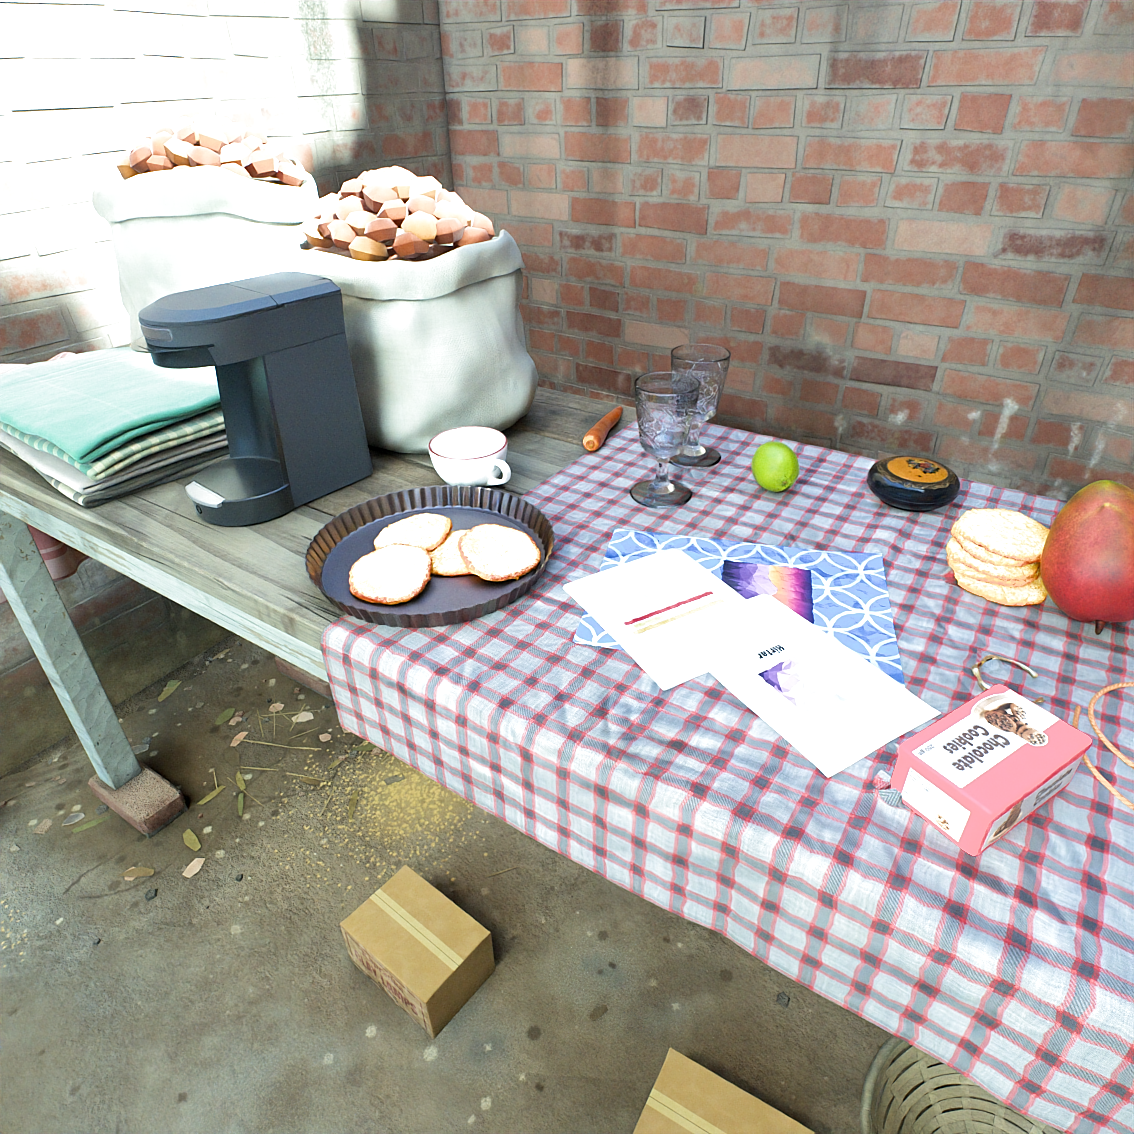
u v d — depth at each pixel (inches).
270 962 59.78
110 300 71.58
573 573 33.59
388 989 56.11
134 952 60.66
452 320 40.41
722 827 22.47
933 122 70.84
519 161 96.39
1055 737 22.39
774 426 93.98
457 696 27.26
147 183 47.04
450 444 41.50
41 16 61.04
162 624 86.15
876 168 75.11
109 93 66.47
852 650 28.75
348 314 41.26
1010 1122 49.90
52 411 40.28
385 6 86.52
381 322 39.81
